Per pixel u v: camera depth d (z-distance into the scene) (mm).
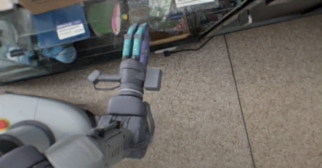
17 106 1504
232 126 1849
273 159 1866
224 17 1260
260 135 1861
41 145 1365
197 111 1834
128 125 572
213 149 1840
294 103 1877
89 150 432
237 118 1851
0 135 1165
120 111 597
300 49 1882
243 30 1753
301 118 1880
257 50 1862
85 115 1585
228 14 1210
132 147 545
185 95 1829
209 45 1841
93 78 637
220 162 1842
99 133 485
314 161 1885
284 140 1872
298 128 1878
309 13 1737
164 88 1820
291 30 1878
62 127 1520
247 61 1858
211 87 1841
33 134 1356
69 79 1781
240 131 1852
